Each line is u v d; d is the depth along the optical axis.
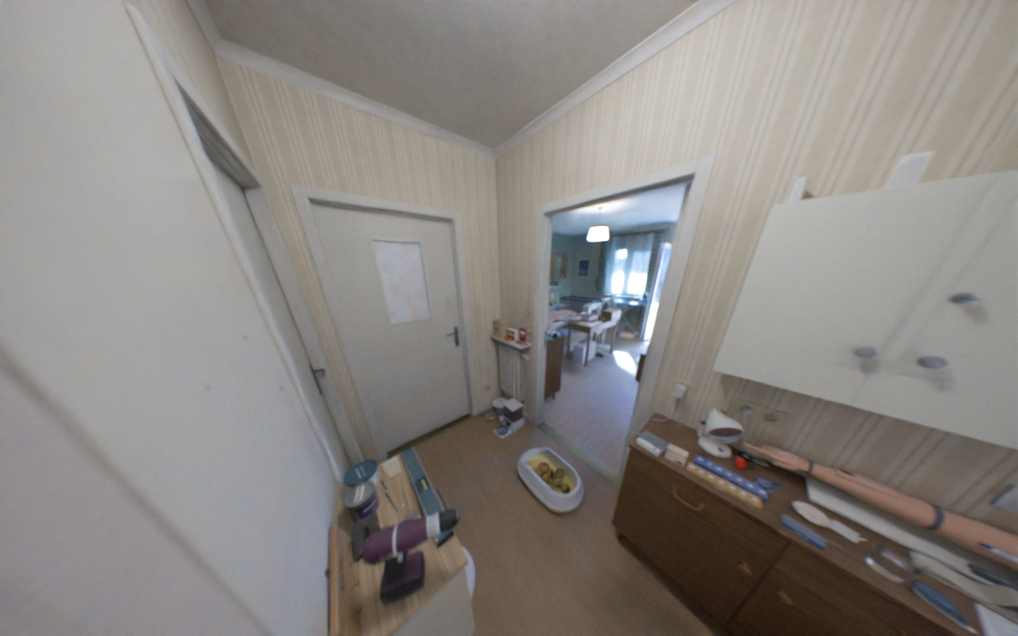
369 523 0.624
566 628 0.997
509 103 1.253
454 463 1.845
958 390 0.515
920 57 0.553
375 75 1.065
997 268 0.456
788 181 0.746
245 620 0.242
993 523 0.618
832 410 0.788
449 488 1.636
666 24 0.850
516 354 2.098
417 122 1.393
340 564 0.501
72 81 0.227
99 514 0.149
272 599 0.287
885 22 0.574
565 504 1.405
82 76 0.241
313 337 1.291
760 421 0.936
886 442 0.719
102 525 0.149
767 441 0.940
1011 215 0.437
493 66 1.022
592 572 1.180
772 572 0.742
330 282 1.338
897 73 0.577
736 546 0.807
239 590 0.241
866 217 0.552
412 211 1.520
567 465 1.620
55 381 0.147
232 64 0.945
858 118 0.630
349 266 1.431
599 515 1.450
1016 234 0.437
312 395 1.118
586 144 1.227
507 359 2.252
